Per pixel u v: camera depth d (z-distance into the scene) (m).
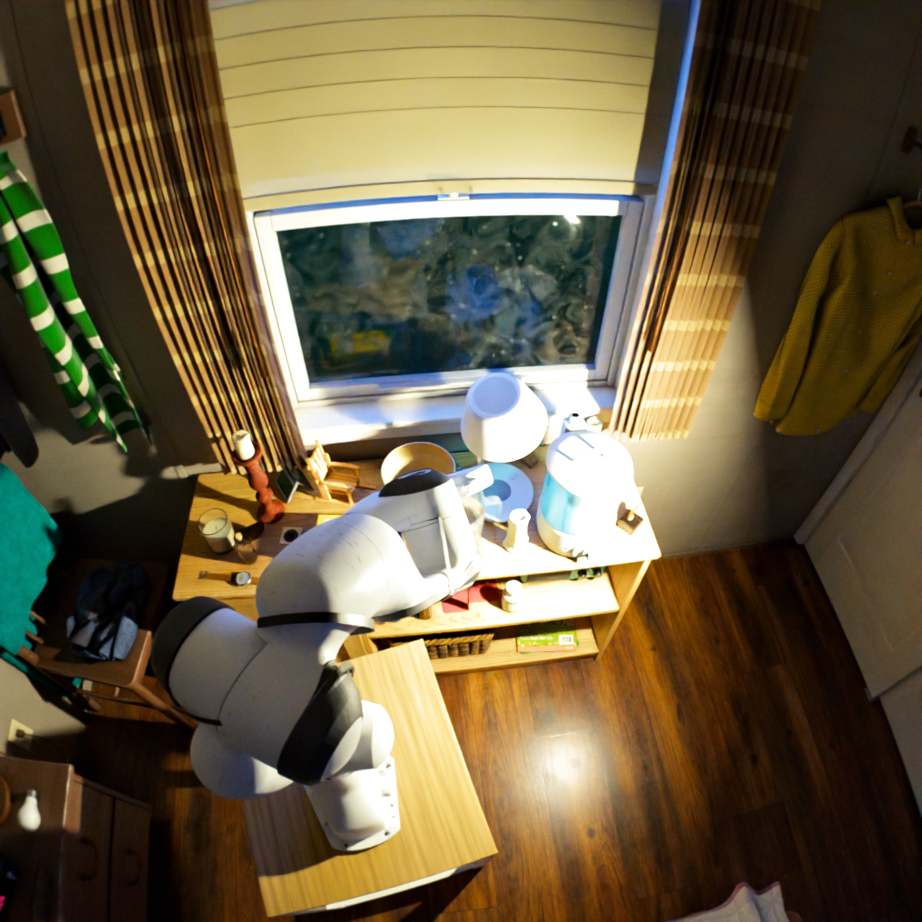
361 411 1.437
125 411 1.280
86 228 0.912
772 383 1.369
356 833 0.894
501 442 1.189
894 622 1.665
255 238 1.069
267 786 0.497
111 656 1.330
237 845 1.452
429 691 1.131
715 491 1.897
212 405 1.217
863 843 1.428
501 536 1.380
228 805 1.532
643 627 1.996
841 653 1.903
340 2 0.728
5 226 0.760
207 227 0.888
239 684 0.433
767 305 1.296
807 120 0.923
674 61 0.858
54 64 0.653
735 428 1.649
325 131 0.898
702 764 1.662
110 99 0.683
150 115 0.719
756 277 1.228
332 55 0.796
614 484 1.165
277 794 0.973
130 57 0.642
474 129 0.936
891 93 0.857
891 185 1.035
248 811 0.944
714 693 1.824
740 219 1.006
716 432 1.652
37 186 0.814
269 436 1.303
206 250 0.920
